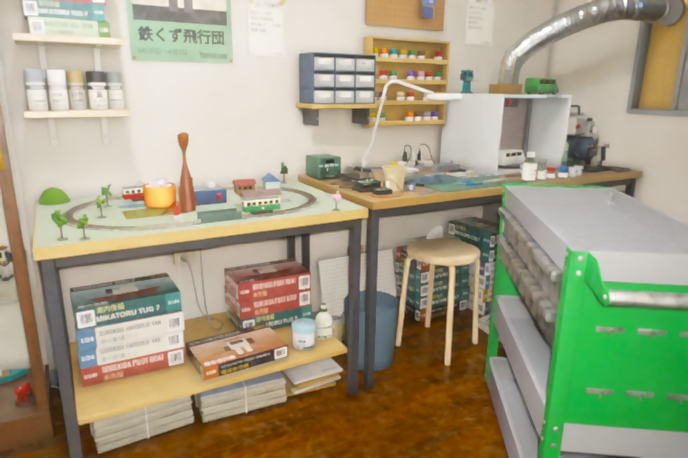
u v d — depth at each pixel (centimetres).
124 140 183.3
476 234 249.9
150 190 162.3
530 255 133.2
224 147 201.6
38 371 155.4
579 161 254.8
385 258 250.9
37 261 178.9
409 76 230.9
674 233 126.4
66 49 168.1
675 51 227.1
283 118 210.8
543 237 120.8
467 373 202.3
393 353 216.8
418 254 205.4
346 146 228.5
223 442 161.4
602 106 254.7
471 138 231.9
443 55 238.4
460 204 191.3
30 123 168.1
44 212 157.6
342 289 239.5
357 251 172.7
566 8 265.4
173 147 192.1
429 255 204.4
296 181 214.2
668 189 232.1
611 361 105.7
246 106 202.0
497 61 259.7
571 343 105.2
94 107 163.9
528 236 132.0
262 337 179.8
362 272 244.7
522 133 255.5
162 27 180.3
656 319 102.3
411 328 239.5
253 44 197.3
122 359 161.9
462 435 166.1
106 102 165.6
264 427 168.8
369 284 179.3
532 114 253.0
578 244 123.5
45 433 161.1
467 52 249.0
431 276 232.3
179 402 166.4
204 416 170.0
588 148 237.0
